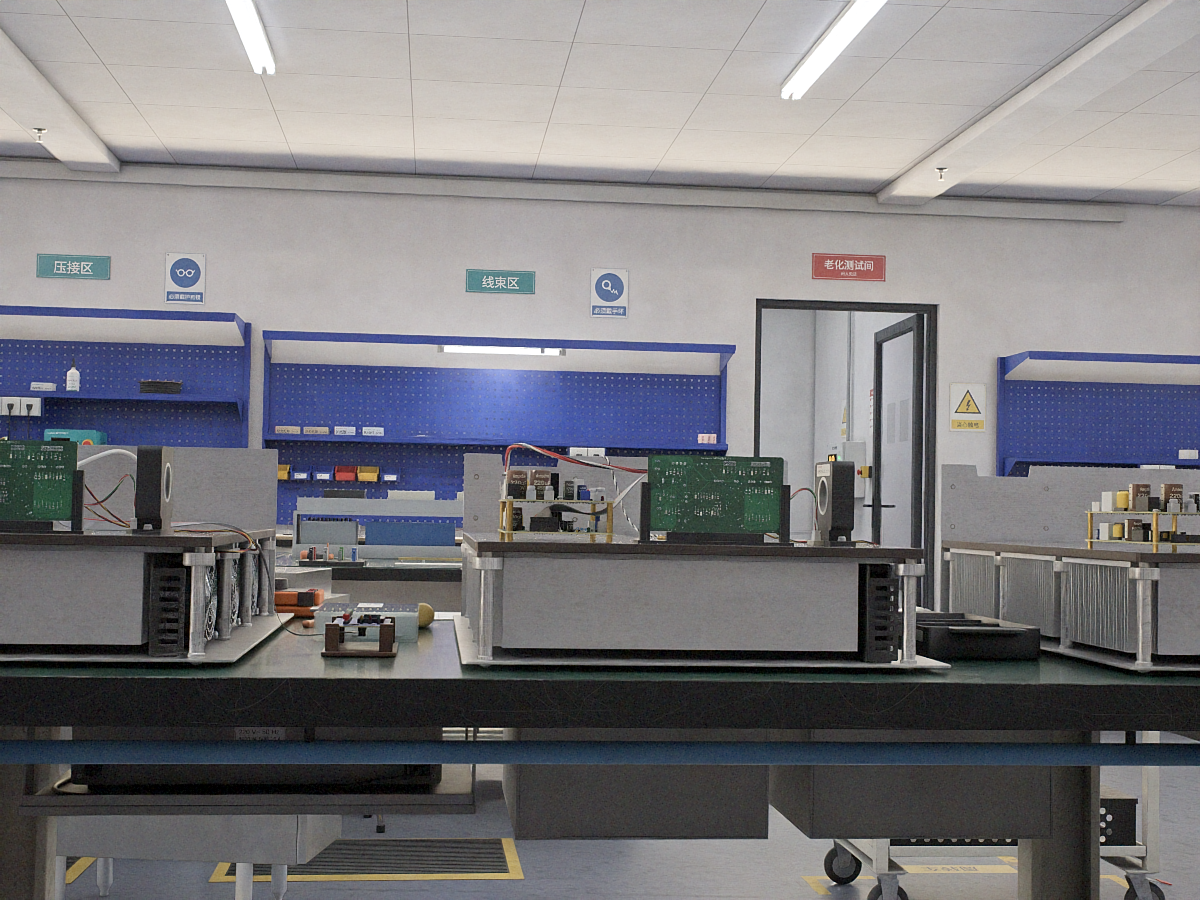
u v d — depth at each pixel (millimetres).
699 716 1450
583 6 5311
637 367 8128
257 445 7908
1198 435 8392
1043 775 2004
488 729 5395
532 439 7772
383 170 7950
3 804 2078
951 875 4165
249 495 2084
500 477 2121
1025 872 2191
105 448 2067
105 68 6187
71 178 7817
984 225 8354
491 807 4987
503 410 8000
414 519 7933
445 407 7969
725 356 7990
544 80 6231
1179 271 8461
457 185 8021
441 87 6364
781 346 11401
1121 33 5342
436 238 8040
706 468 1577
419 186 8000
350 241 7993
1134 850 3678
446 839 4451
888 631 1554
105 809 1782
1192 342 8455
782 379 11393
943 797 1989
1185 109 6502
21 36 5787
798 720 1460
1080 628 1722
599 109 6663
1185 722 1500
